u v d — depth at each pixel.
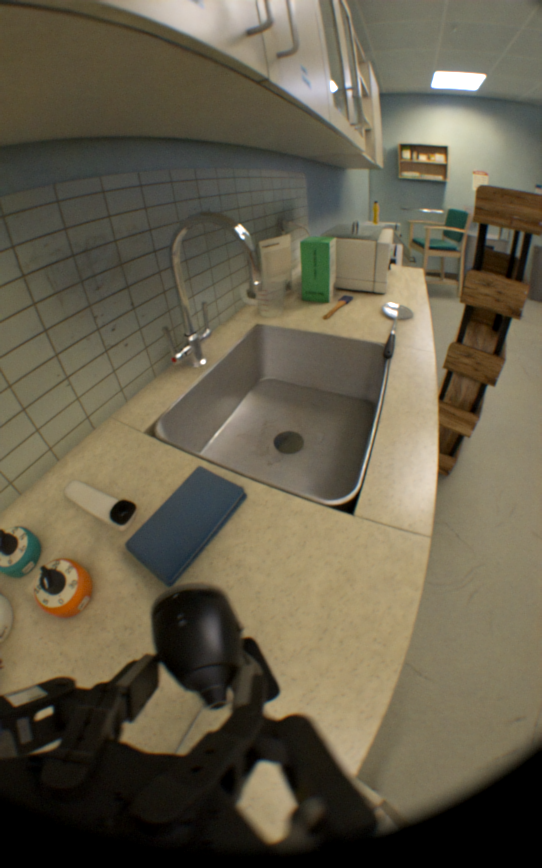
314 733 0.051
